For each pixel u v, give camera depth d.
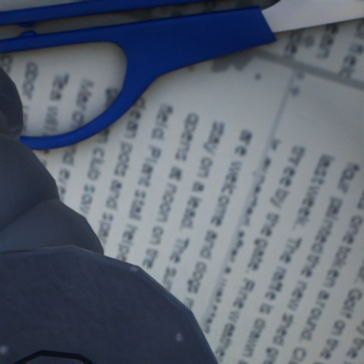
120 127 0.173
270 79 0.164
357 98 0.163
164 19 0.158
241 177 0.175
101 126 0.170
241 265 0.184
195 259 0.185
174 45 0.160
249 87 0.165
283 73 0.163
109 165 0.178
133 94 0.165
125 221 0.183
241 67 0.164
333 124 0.167
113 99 0.171
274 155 0.171
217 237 0.182
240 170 0.174
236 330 0.192
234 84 0.166
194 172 0.176
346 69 0.161
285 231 0.179
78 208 0.184
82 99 0.172
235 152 0.172
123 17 0.163
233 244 0.182
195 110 0.169
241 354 0.195
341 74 0.162
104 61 0.167
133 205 0.181
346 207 0.174
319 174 0.172
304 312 0.187
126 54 0.162
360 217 0.175
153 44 0.160
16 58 0.170
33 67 0.170
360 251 0.178
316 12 0.154
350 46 0.159
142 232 0.184
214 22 0.157
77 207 0.183
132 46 0.161
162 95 0.169
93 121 0.170
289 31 0.159
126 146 0.175
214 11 0.157
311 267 0.182
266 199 0.176
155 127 0.172
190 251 0.184
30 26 0.164
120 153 0.176
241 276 0.185
